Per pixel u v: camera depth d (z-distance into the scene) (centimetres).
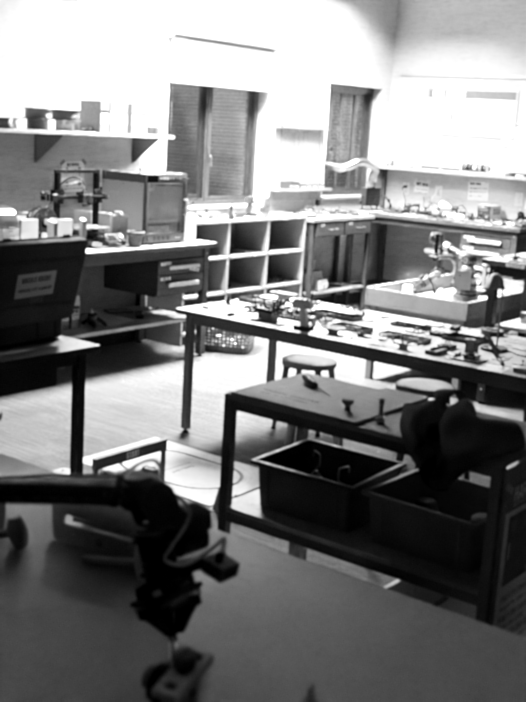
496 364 459.2
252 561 211.1
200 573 204.1
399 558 292.2
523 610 292.6
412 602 196.9
